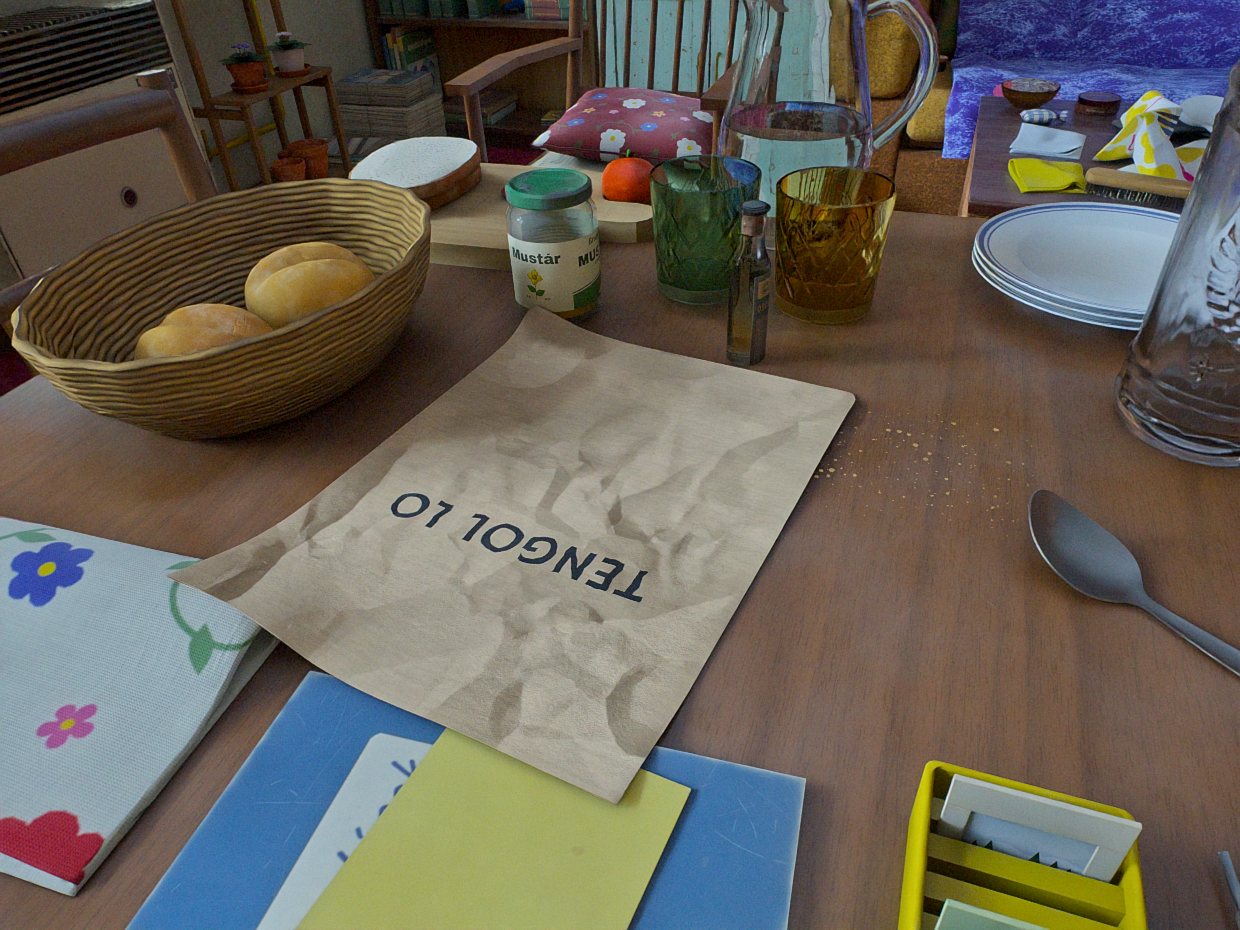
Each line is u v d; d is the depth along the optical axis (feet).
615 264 2.242
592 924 0.892
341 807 1.013
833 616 1.243
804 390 1.707
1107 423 1.599
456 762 1.051
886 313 1.974
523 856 0.953
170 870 0.960
